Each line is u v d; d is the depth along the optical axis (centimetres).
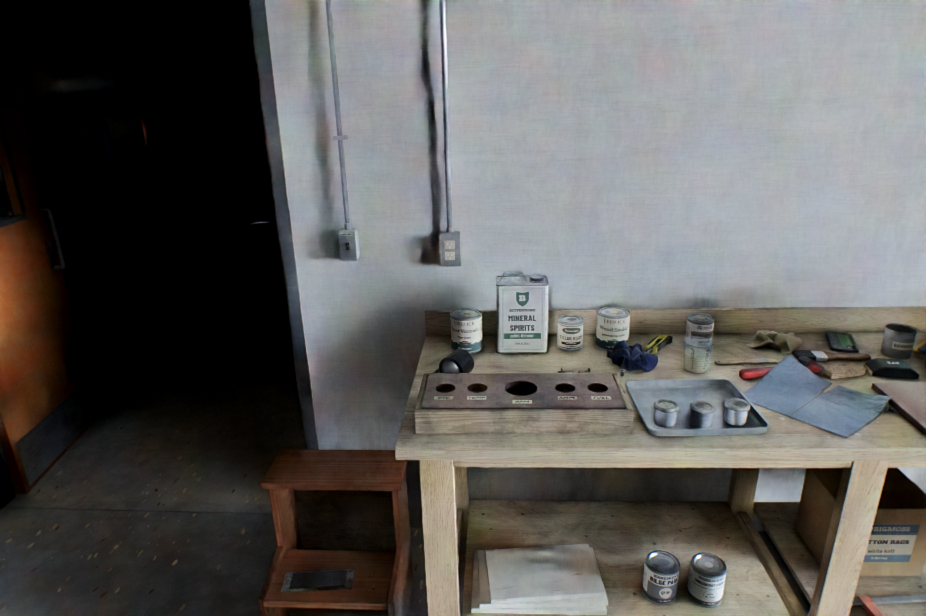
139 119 626.9
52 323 305.6
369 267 213.9
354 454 203.9
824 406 161.4
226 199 842.1
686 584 196.1
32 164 295.4
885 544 191.5
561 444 148.7
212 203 799.9
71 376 320.0
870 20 178.7
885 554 192.8
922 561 193.1
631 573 201.5
